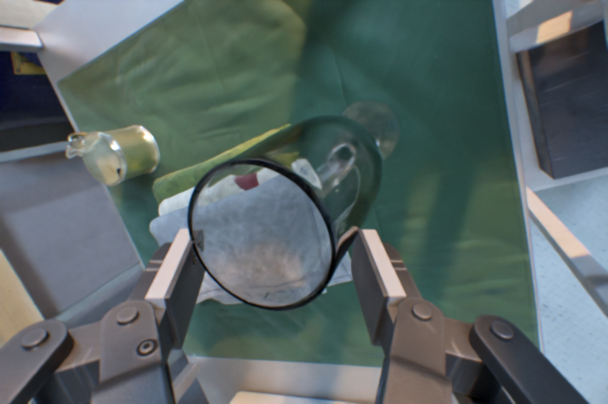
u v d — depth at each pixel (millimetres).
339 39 263
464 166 264
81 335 78
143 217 431
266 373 460
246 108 316
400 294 89
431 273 310
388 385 60
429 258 305
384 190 296
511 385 68
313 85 285
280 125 310
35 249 4695
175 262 98
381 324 95
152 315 78
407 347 73
